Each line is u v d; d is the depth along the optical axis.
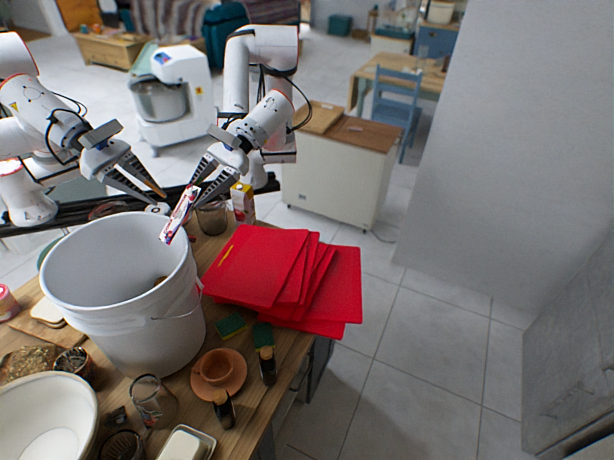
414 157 3.689
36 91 0.685
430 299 2.306
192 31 4.942
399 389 1.852
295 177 2.643
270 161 1.453
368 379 1.884
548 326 1.783
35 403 0.815
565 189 1.722
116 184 0.736
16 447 0.783
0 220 2.191
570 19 1.334
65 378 0.803
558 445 1.470
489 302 2.312
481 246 2.131
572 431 1.392
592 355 1.334
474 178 1.883
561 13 1.334
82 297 0.866
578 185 1.686
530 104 1.562
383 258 2.565
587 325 1.439
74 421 0.825
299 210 2.932
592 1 1.279
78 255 0.842
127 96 4.476
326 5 7.340
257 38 1.096
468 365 1.973
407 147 3.845
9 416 0.787
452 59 1.581
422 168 1.975
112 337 0.756
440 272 2.400
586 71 1.409
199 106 3.411
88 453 0.696
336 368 1.921
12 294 1.109
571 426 1.356
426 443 1.666
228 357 0.931
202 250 1.295
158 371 0.906
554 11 1.339
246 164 0.819
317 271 1.179
